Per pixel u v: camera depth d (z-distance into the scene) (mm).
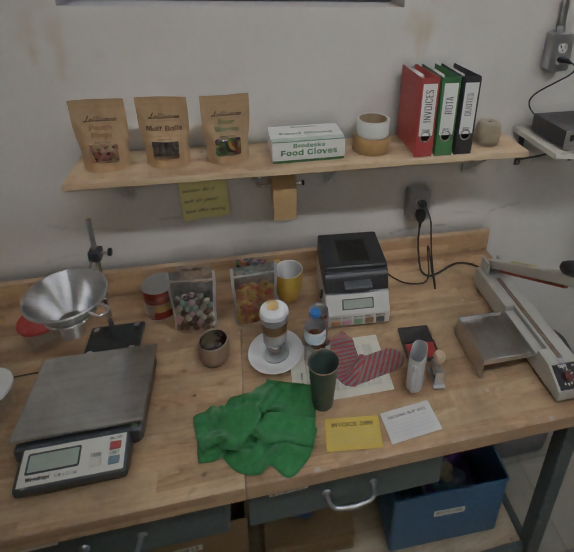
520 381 1196
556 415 1112
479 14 1373
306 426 1051
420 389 1151
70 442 961
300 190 1477
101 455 951
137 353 1148
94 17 1147
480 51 1422
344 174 1490
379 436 1048
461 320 1312
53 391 1046
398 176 1539
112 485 939
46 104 1203
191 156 1273
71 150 1265
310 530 1403
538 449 1904
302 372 1198
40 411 1002
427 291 1493
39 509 897
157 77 1238
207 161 1248
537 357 1202
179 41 1214
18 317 1336
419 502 1342
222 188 1409
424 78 1224
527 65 1480
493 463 1473
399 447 1029
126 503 911
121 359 1130
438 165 1558
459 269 1599
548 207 1748
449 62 1414
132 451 1002
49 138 1239
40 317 929
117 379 1079
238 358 1231
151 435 1035
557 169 1683
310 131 1298
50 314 962
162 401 1111
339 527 1413
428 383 1181
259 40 1260
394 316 1388
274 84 1318
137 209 1377
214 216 1438
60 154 1262
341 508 1008
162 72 1236
